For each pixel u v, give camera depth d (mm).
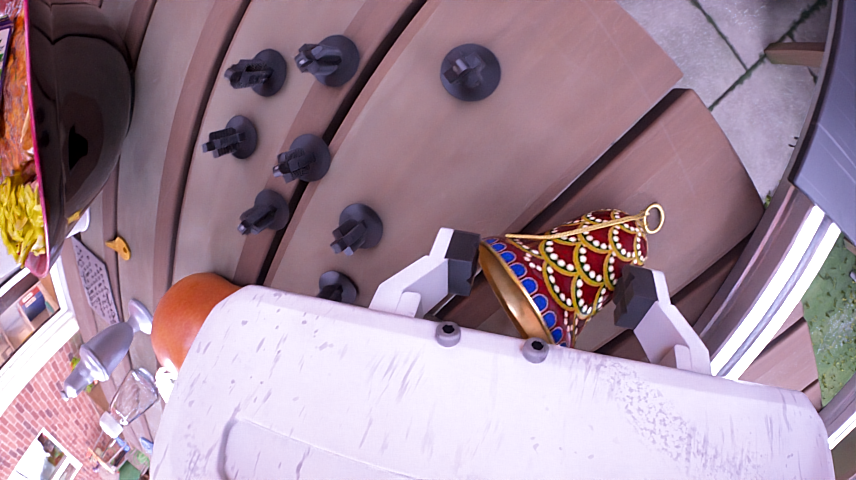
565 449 65
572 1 92
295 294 91
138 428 596
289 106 139
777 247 106
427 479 62
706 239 136
